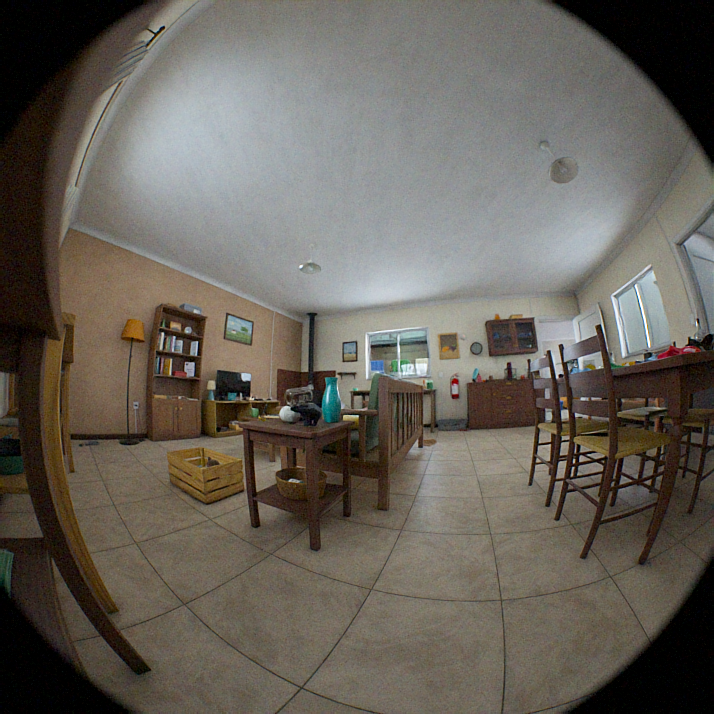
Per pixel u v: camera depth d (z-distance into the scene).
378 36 0.401
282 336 5.247
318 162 1.519
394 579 0.601
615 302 2.063
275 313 5.046
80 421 1.443
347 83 0.783
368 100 0.923
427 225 2.347
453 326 4.445
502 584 0.442
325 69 0.663
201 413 3.166
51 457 0.200
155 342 2.358
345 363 5.350
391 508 1.215
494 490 1.246
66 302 1.293
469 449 2.424
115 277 1.908
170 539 0.647
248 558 0.680
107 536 0.451
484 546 0.699
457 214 2.085
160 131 0.795
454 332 4.404
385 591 0.540
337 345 5.494
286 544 0.828
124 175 1.020
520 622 0.247
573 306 3.328
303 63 0.600
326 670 0.215
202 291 3.302
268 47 0.429
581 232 1.716
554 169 0.915
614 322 2.123
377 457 1.388
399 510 1.181
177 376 2.634
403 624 0.376
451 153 1.316
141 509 0.785
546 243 2.185
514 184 1.457
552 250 2.286
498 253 2.685
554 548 0.505
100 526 0.480
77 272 1.374
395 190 1.852
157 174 1.205
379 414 1.287
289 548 0.799
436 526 0.954
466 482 1.480
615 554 0.259
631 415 0.750
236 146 1.214
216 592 0.441
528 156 1.083
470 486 1.394
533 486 1.141
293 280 3.785
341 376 5.345
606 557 0.281
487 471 1.628
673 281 0.691
